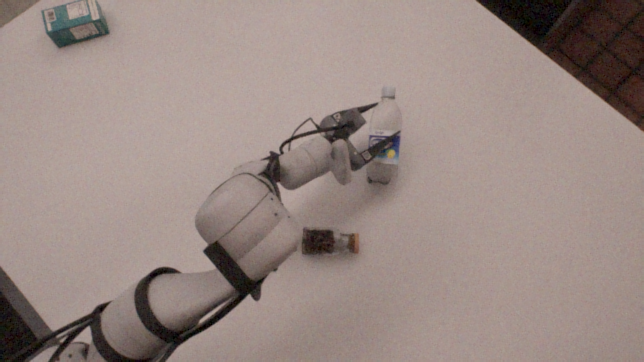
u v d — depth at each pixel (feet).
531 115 3.860
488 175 3.700
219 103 3.853
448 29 4.094
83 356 2.469
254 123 3.804
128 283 3.414
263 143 3.753
